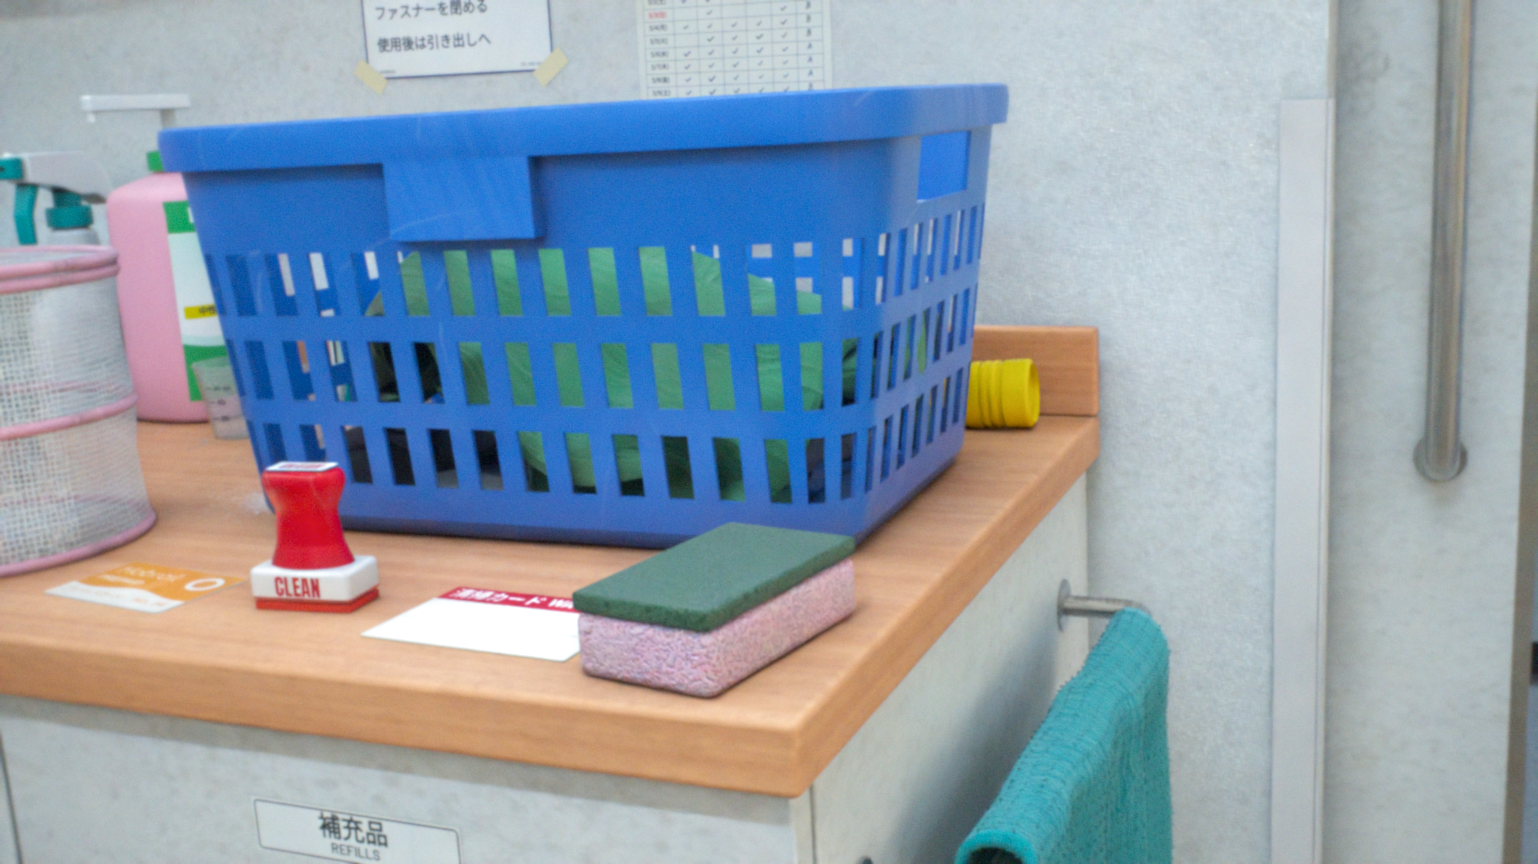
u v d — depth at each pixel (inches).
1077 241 40.59
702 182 27.16
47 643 27.01
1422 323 41.86
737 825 23.18
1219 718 41.81
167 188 45.42
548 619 26.44
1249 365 39.56
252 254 31.29
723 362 30.66
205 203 31.40
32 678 27.30
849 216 27.15
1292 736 41.02
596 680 23.59
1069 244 40.69
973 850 26.12
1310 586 40.02
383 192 29.66
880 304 28.29
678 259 27.82
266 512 35.23
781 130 26.11
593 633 23.39
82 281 31.76
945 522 31.26
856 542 29.43
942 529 30.77
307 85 48.99
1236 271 39.19
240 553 31.89
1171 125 39.06
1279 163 38.15
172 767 27.58
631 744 22.61
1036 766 28.46
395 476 35.34
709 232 27.42
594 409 29.52
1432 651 43.56
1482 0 39.68
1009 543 32.28
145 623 27.61
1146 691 34.03
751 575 23.79
